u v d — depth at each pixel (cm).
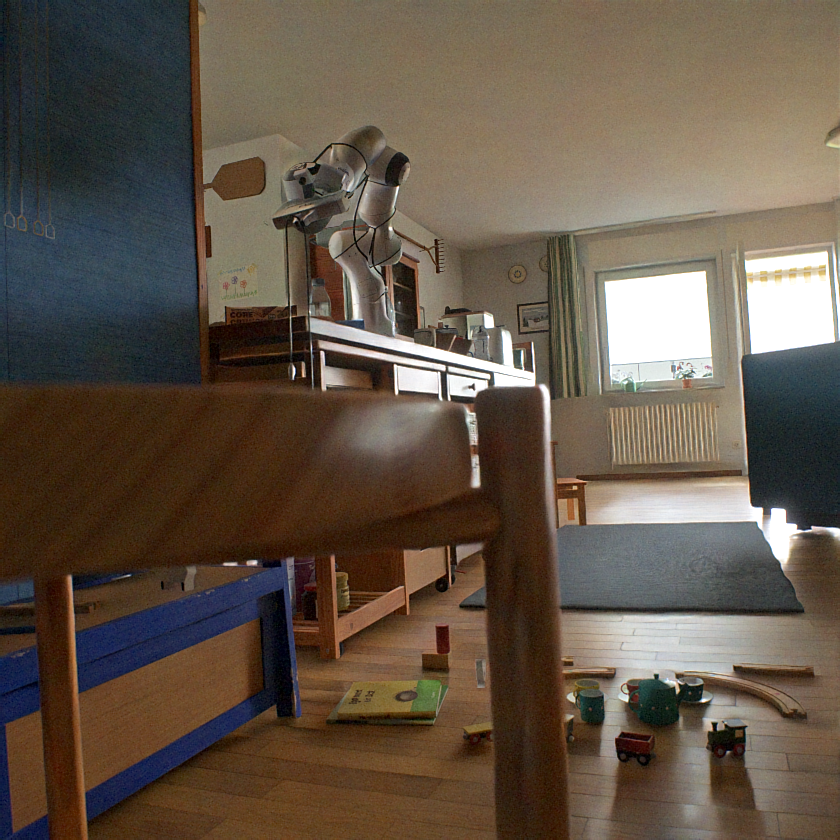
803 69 431.1
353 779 122.3
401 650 196.8
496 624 30.4
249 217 497.5
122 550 14.7
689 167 595.7
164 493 15.4
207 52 381.7
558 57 407.3
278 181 489.9
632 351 783.0
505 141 525.0
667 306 770.8
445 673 175.6
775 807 104.5
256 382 197.5
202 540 16.0
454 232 758.2
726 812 104.3
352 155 212.7
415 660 187.2
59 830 60.6
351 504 19.7
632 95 459.2
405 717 145.5
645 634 198.4
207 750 136.8
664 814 105.0
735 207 714.5
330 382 209.4
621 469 775.1
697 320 760.1
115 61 167.2
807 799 106.0
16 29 142.1
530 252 811.3
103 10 164.3
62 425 14.1
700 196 674.7
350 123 481.0
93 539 14.3
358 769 126.0
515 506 30.0
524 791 29.7
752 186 651.2
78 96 156.5
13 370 138.2
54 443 14.0
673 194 665.4
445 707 153.3
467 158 554.3
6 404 13.5
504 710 30.2
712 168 600.1
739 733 121.9
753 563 281.0
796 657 170.6
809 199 697.0
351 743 137.3
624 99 464.6
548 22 370.8
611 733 135.0
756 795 108.4
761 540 332.3
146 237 174.1
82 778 62.3
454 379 287.2
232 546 16.7
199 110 194.7
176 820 110.7
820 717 135.2
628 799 110.2
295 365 196.2
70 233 152.8
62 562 13.9
